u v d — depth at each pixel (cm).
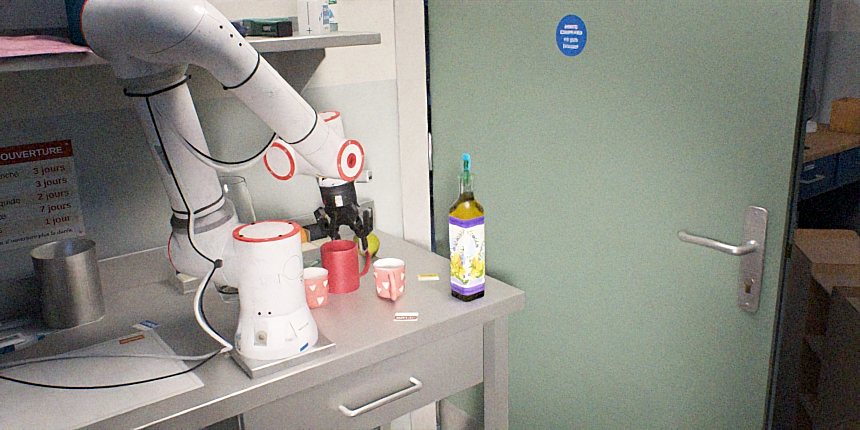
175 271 163.1
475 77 188.6
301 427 130.1
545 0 164.9
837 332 196.6
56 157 151.3
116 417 113.5
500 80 181.5
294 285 127.0
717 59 134.9
